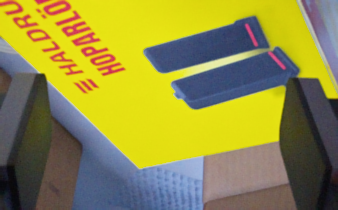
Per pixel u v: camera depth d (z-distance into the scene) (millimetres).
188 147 333
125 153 342
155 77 283
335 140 122
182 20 250
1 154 115
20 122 124
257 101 293
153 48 266
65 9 249
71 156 689
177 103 299
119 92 294
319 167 118
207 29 254
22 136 120
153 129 320
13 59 593
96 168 762
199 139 325
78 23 256
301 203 132
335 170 115
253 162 547
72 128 689
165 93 292
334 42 304
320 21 274
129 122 316
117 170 763
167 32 257
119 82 288
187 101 297
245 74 277
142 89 291
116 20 253
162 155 341
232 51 264
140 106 303
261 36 255
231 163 561
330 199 116
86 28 258
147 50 267
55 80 290
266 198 512
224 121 309
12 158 114
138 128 320
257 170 540
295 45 259
